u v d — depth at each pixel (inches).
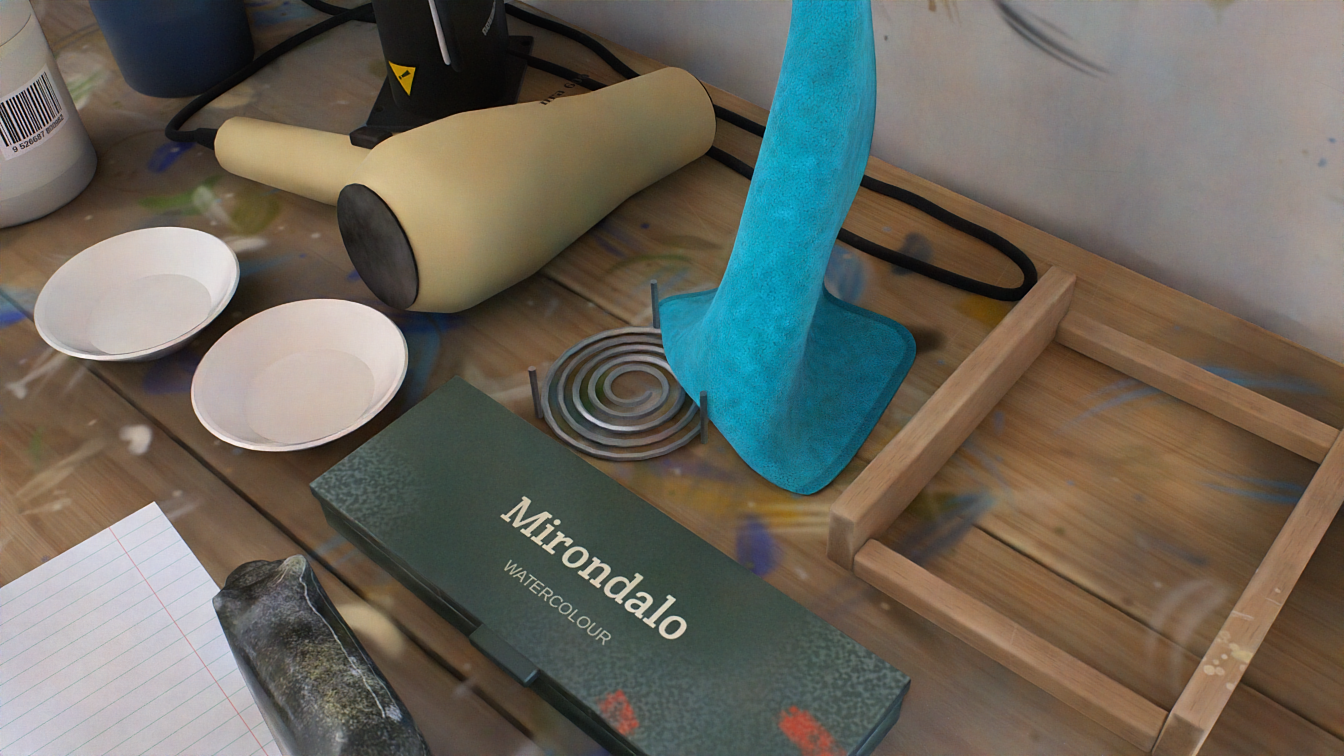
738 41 27.97
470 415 19.68
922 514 19.19
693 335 19.99
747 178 25.21
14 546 19.38
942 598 17.56
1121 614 17.85
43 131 24.28
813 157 17.84
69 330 22.12
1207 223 22.62
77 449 20.71
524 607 17.13
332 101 27.82
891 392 20.89
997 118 24.42
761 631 16.74
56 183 24.95
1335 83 19.68
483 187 20.74
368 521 18.27
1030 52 23.07
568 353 21.75
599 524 18.09
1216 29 20.47
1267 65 20.24
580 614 17.02
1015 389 21.00
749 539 18.97
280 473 20.22
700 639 16.69
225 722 17.08
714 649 16.57
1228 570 18.33
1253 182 21.57
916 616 17.93
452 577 17.52
